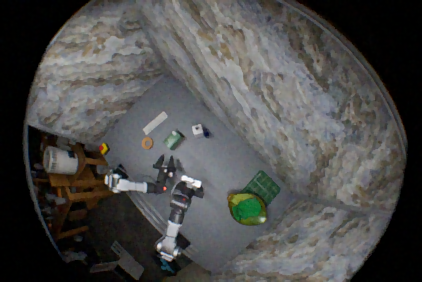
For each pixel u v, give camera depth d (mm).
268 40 243
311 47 178
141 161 963
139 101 1062
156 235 1503
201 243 842
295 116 372
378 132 146
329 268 230
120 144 990
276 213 881
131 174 943
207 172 948
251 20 224
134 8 423
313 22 133
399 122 78
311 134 363
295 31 176
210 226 871
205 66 551
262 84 386
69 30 231
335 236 334
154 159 966
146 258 1410
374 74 92
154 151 978
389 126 113
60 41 226
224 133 1001
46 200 701
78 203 1537
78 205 1528
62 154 706
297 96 309
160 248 474
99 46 459
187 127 1011
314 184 551
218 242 844
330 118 260
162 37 582
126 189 607
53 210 697
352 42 95
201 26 346
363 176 241
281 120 447
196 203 906
